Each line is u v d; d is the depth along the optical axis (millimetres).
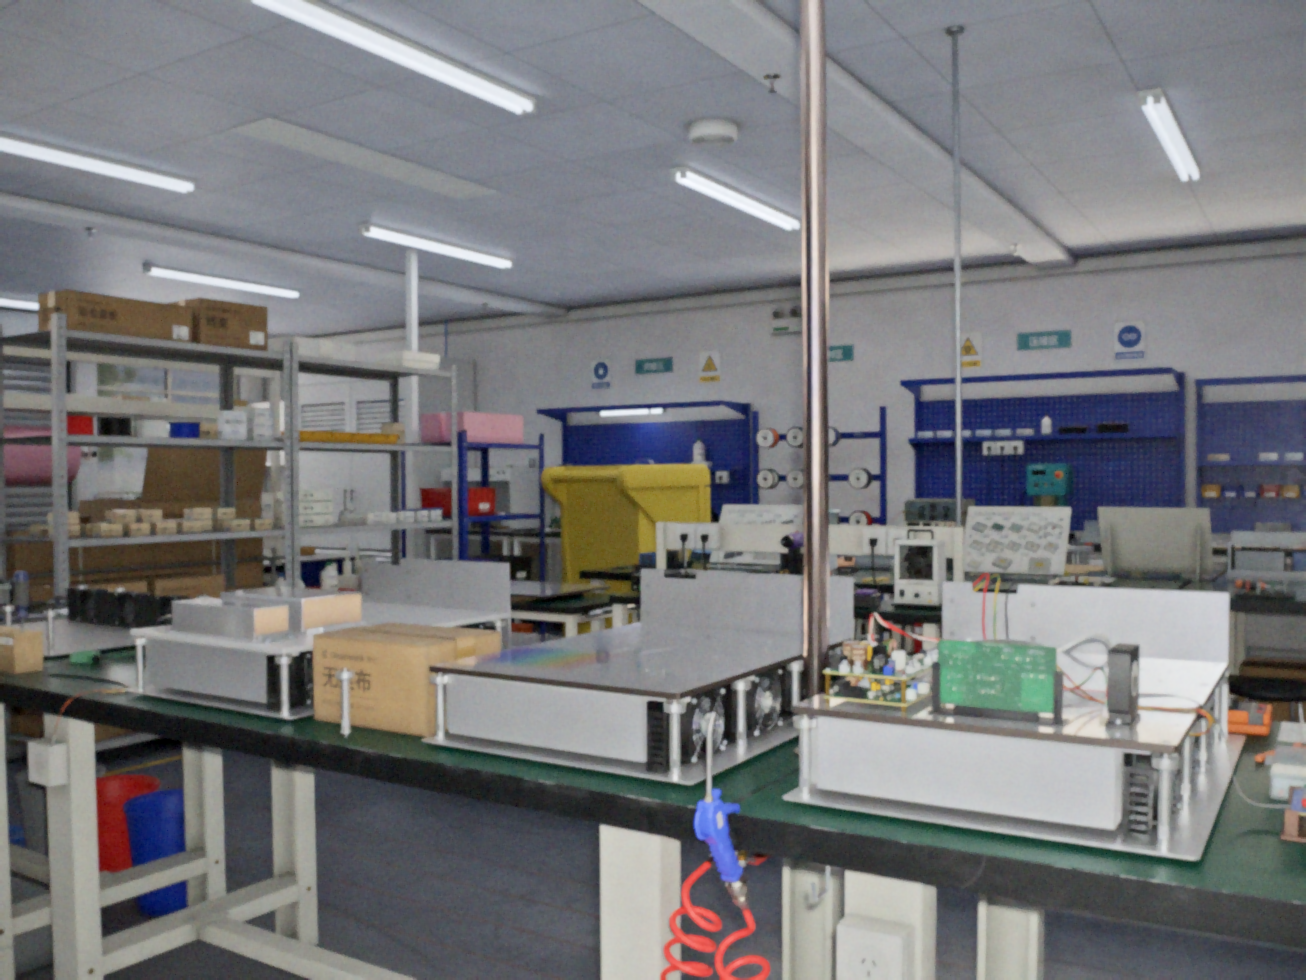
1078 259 7418
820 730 1409
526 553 9865
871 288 8149
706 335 8924
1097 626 1796
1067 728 1265
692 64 3959
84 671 2414
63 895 2315
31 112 4338
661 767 1527
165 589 4976
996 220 6106
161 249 6991
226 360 5738
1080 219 6336
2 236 6521
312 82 4091
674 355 9082
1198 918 1101
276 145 4860
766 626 2110
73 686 2234
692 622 2194
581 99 4322
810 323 1650
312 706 1993
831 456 8382
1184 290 7076
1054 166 5253
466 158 5107
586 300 9205
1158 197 5818
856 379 8266
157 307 4972
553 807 1525
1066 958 2787
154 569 5478
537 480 9545
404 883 3364
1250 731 1750
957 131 3634
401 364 6249
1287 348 6770
